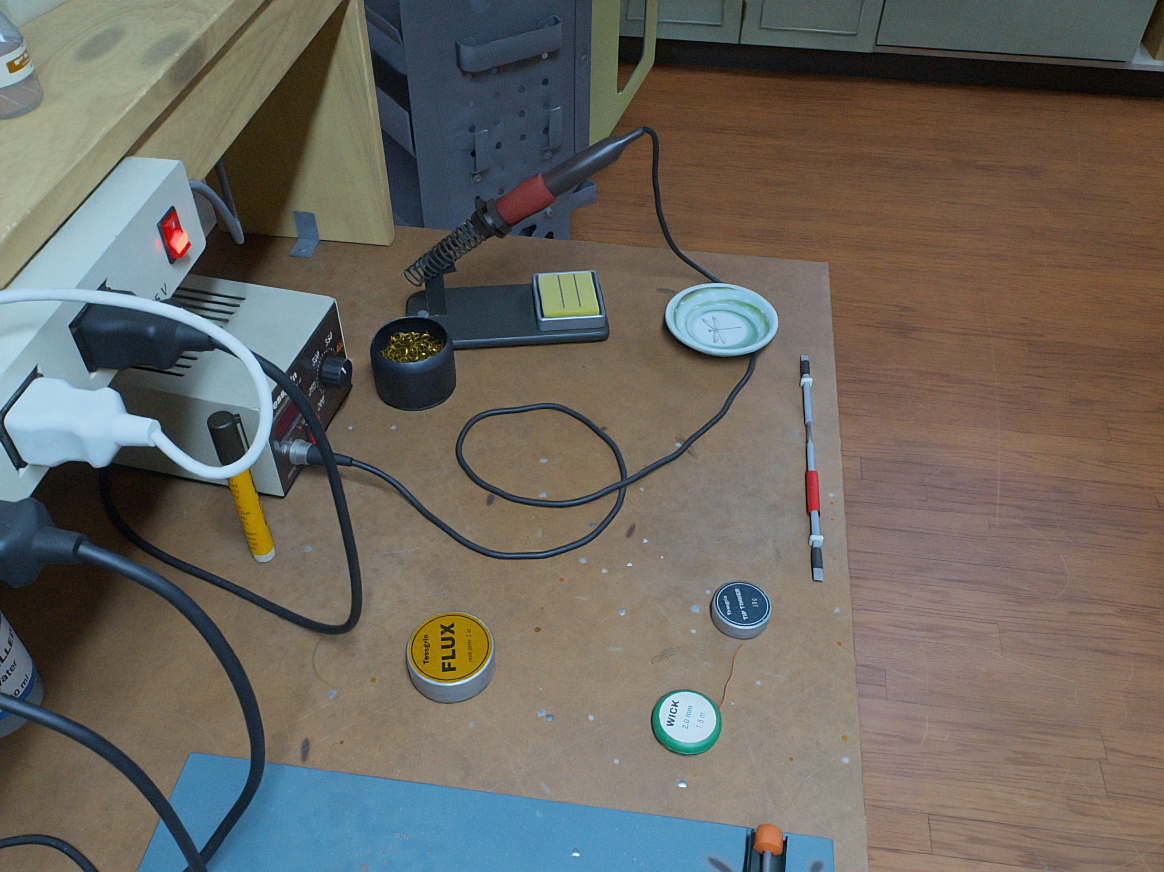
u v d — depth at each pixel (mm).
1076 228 2440
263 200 960
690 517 737
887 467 1862
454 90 1525
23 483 409
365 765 596
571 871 550
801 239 2393
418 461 774
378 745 605
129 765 340
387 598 682
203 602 678
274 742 606
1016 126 2805
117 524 719
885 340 2126
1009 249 2373
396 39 1441
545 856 556
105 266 451
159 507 738
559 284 889
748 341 867
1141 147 2728
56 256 445
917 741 1468
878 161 2658
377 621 669
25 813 573
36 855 556
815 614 677
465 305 894
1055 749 1462
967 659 1569
